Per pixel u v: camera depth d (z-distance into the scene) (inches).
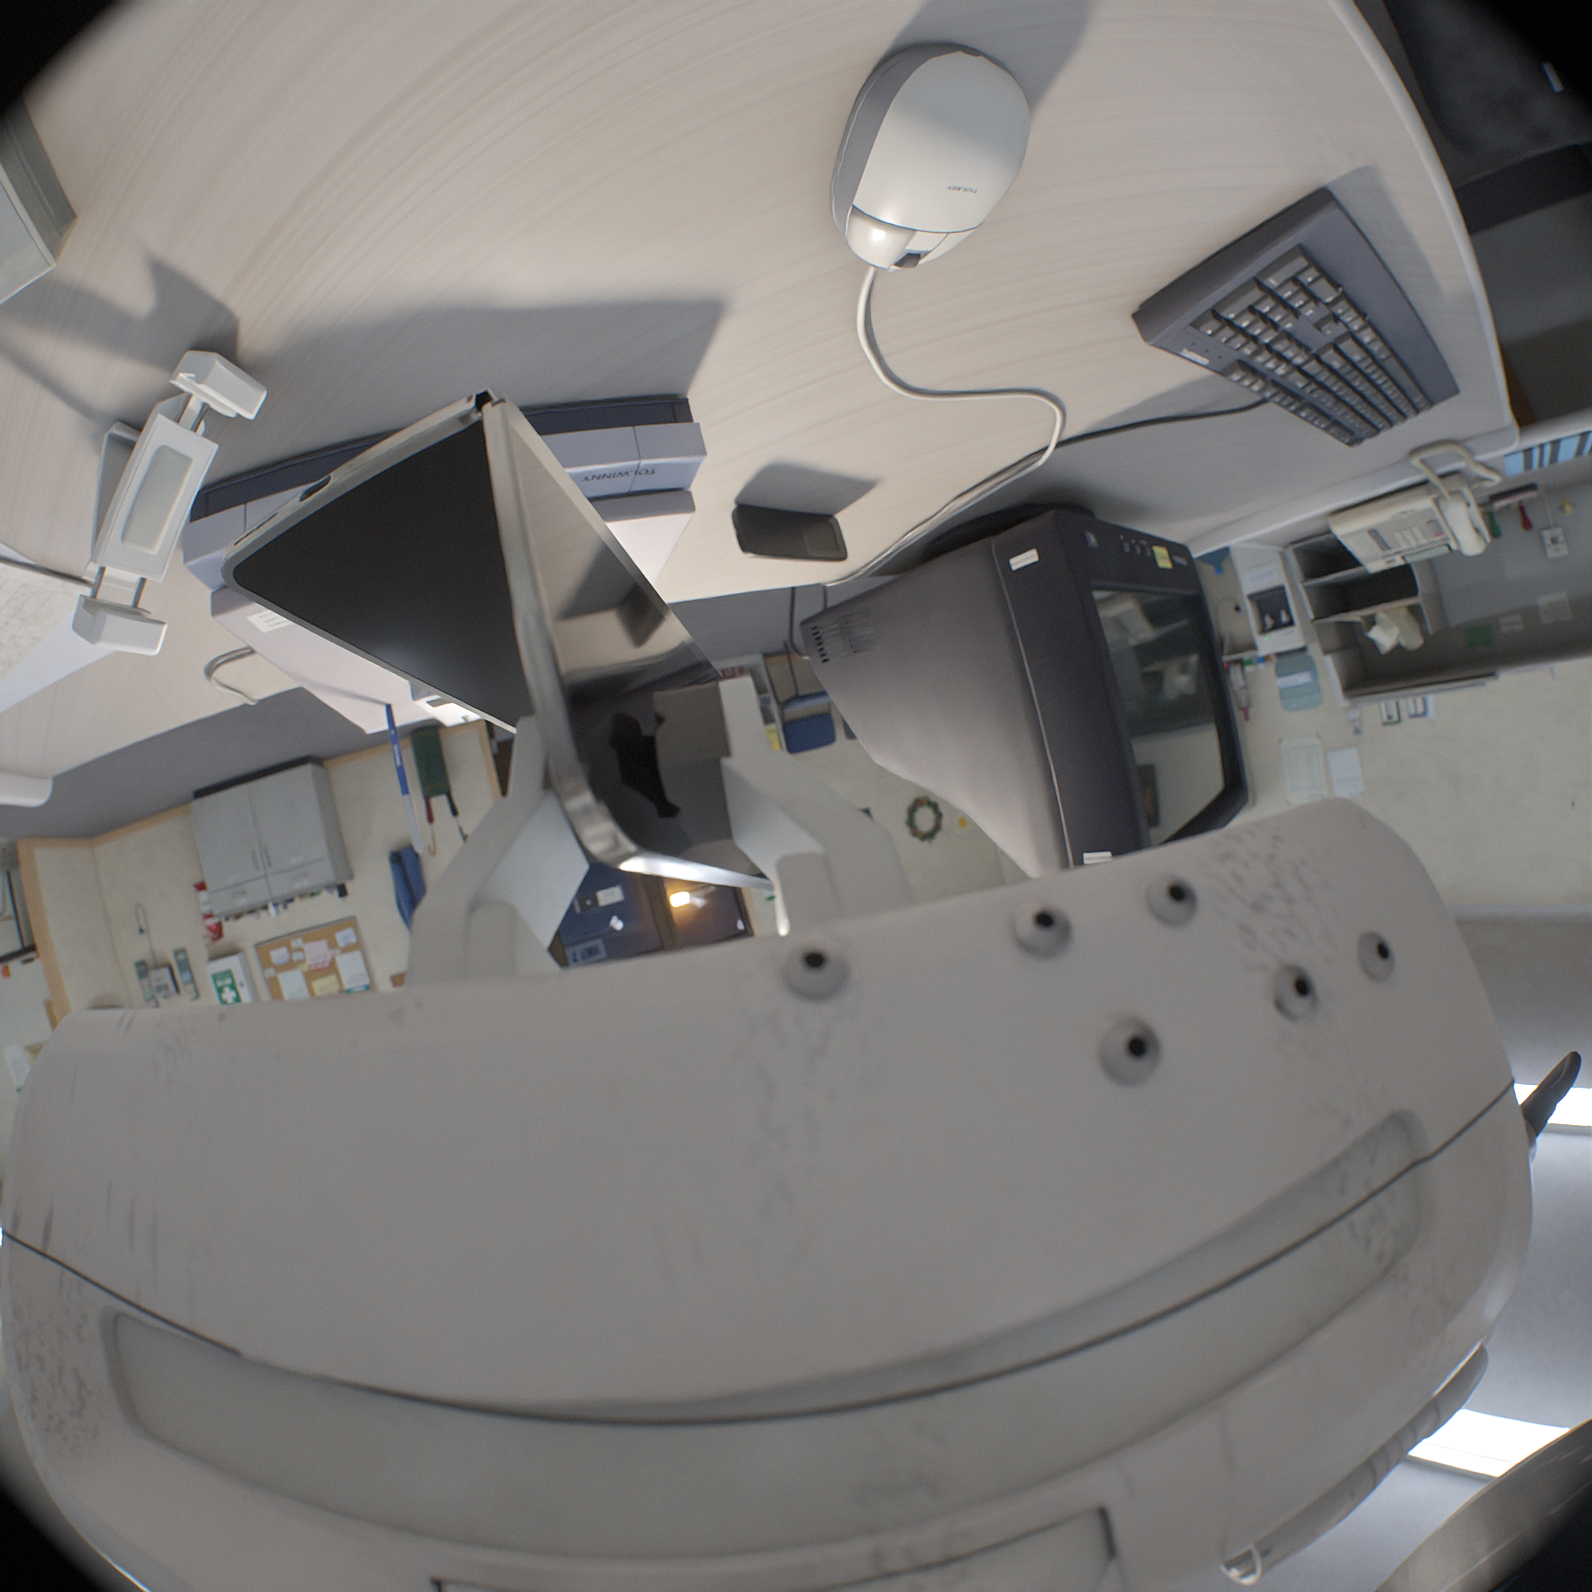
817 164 6.74
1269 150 5.27
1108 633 22.76
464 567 4.57
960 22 3.86
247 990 130.55
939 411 16.48
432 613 5.05
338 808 151.19
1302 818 2.53
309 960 143.91
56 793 71.59
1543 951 62.71
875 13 3.75
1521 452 15.86
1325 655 39.56
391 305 7.01
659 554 16.34
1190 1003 1.99
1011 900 2.33
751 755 3.24
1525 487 21.68
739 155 6.29
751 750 3.26
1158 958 2.11
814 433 16.56
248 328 5.70
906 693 31.62
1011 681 24.21
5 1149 74.65
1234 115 4.68
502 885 2.86
